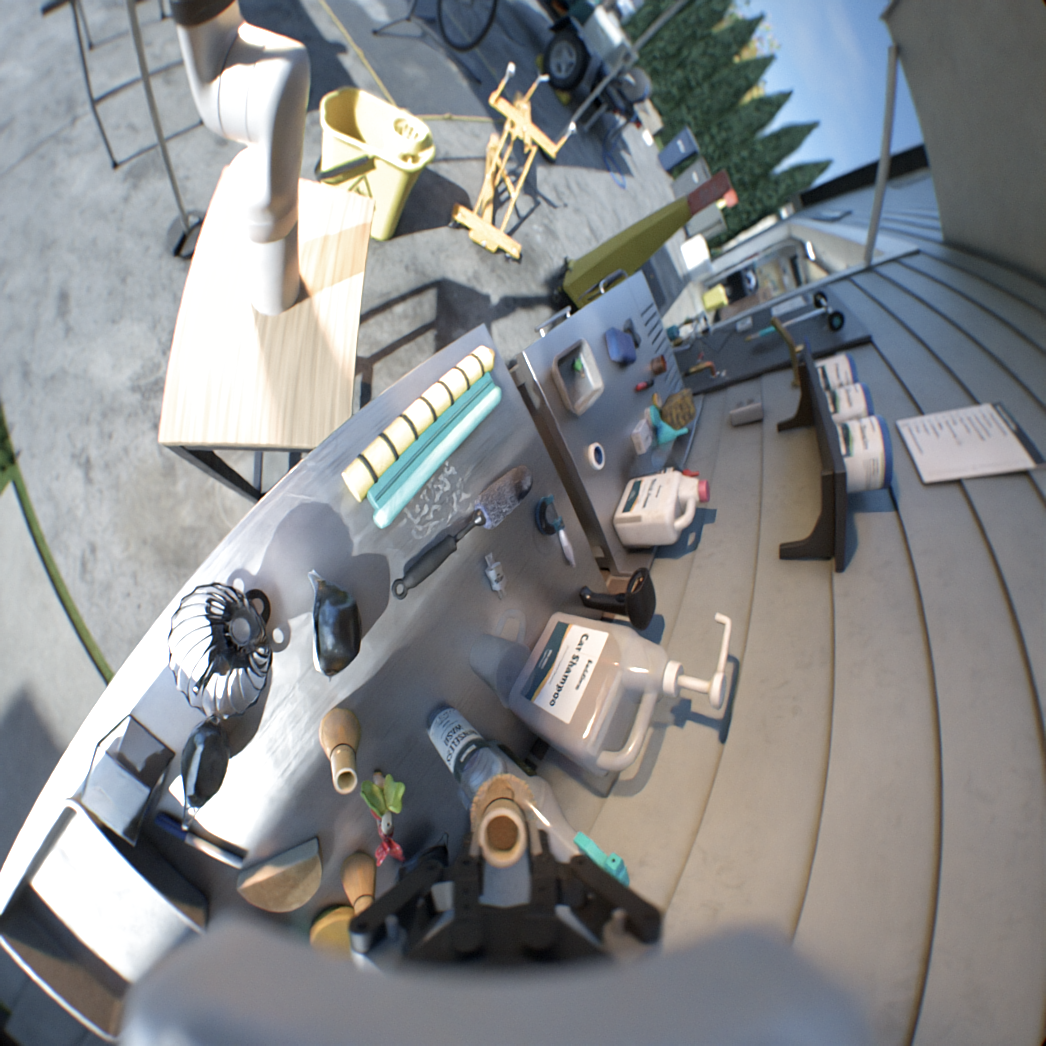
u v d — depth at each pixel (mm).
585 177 2457
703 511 696
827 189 2626
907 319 407
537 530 578
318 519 359
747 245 3924
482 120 1664
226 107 114
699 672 435
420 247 1355
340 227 433
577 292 1837
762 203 4581
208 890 201
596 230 2424
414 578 396
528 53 2195
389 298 1256
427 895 106
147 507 661
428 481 455
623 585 713
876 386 431
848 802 162
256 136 147
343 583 374
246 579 299
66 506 441
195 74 78
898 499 279
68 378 423
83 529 489
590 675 424
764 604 414
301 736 321
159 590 677
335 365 436
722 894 206
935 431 242
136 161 464
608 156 2941
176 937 148
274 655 313
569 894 106
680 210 1186
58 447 412
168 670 227
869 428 283
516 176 1827
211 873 211
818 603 338
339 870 319
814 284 1012
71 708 385
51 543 393
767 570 448
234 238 322
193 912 162
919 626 180
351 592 380
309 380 411
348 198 439
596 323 754
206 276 300
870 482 293
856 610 274
